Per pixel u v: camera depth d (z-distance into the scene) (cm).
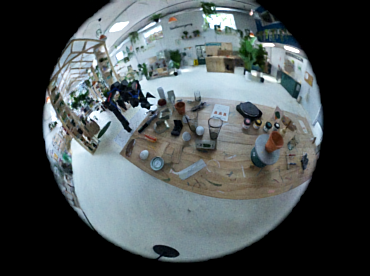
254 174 32.7
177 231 46.4
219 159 46.3
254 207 45.0
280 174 22.7
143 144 65.2
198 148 54.7
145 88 413.6
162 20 351.3
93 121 228.5
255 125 51.5
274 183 21.6
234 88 247.4
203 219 57.4
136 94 66.2
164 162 51.9
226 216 52.4
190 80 353.3
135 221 53.6
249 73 268.8
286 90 195.5
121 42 521.8
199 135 61.6
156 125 75.7
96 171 118.7
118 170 123.1
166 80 425.0
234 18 198.7
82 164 131.3
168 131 70.1
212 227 44.7
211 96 232.4
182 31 410.9
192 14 277.4
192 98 98.2
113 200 75.6
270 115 56.8
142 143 66.1
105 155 152.8
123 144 77.9
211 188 35.6
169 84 366.1
